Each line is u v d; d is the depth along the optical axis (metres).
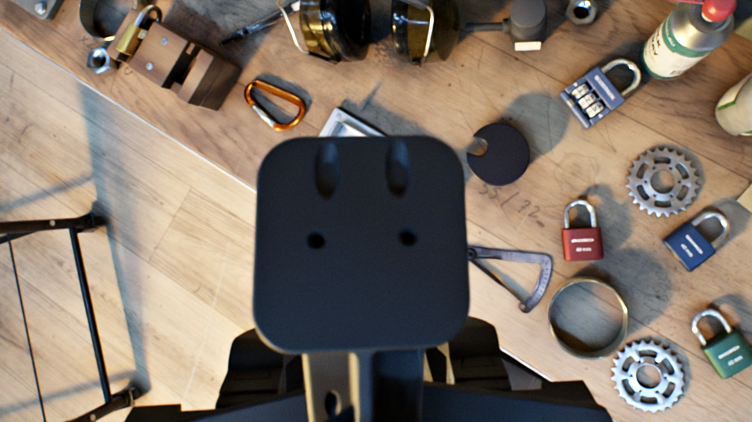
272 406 0.164
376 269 0.125
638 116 0.615
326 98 0.671
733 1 0.437
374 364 0.133
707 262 0.590
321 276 0.124
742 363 0.559
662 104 0.612
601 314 0.601
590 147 0.619
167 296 1.591
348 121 0.656
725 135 0.600
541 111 0.631
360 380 0.125
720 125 0.602
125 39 0.629
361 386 0.125
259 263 0.123
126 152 1.654
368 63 0.667
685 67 0.554
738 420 0.572
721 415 0.574
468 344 0.212
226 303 1.563
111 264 1.626
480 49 0.648
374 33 0.670
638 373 0.590
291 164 0.129
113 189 1.649
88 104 1.689
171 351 1.573
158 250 1.609
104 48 0.707
